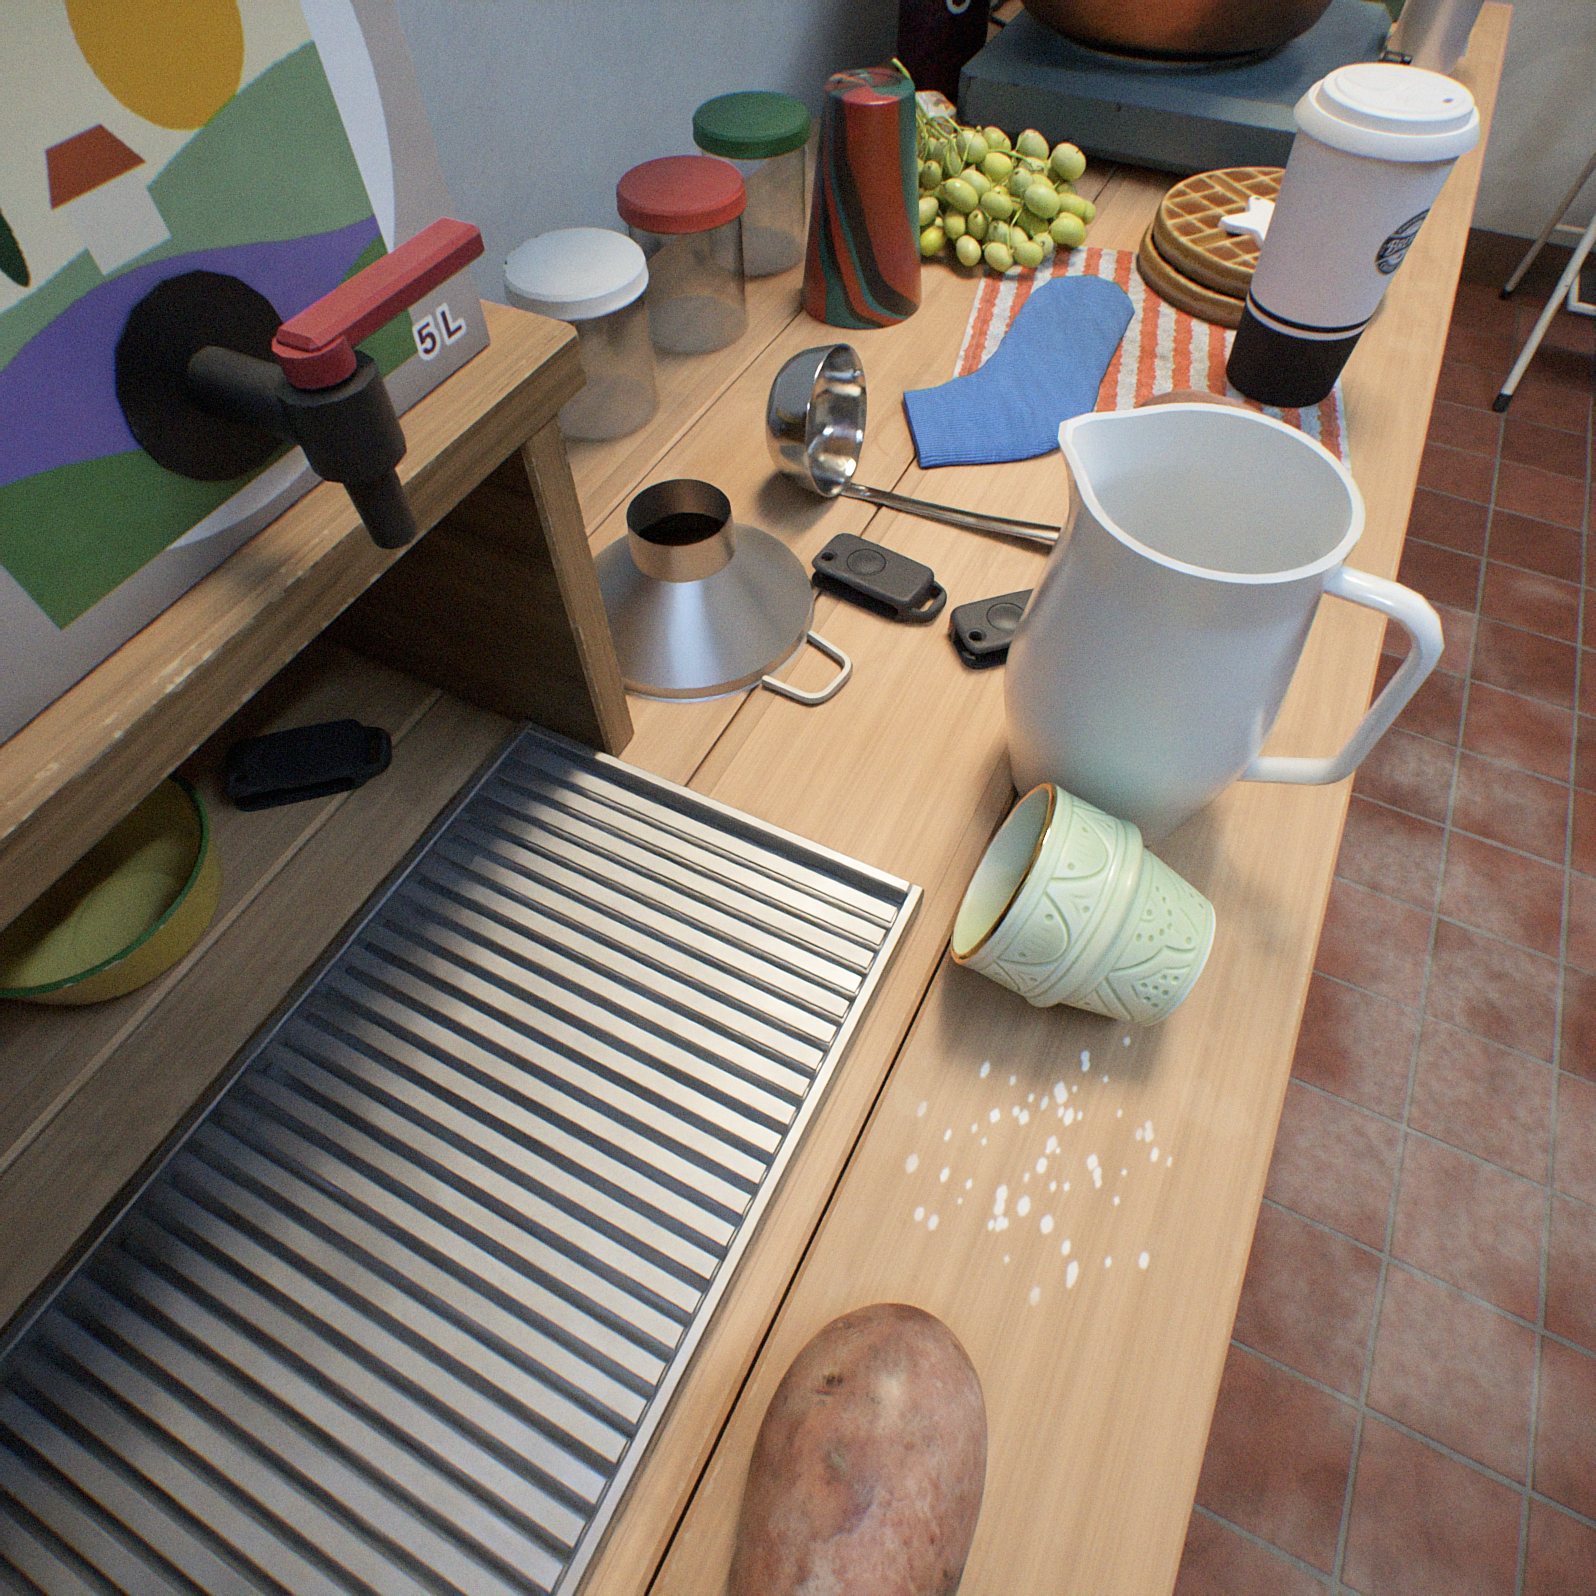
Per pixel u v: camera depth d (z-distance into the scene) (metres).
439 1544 0.291
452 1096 0.381
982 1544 0.300
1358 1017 1.284
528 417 0.310
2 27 0.169
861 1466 0.265
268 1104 0.380
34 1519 0.304
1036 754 0.404
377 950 0.418
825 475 0.597
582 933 0.421
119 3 0.184
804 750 0.481
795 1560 0.259
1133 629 0.334
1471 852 1.427
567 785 0.466
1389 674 1.629
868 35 0.981
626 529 0.579
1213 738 0.360
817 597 0.549
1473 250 2.305
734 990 0.393
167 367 0.217
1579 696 1.596
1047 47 0.824
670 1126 0.362
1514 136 2.118
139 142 0.196
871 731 0.487
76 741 0.217
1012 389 0.634
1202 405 0.355
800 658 0.516
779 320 0.710
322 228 0.239
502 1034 0.384
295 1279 0.334
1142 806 0.393
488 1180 0.352
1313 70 0.787
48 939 0.415
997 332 0.689
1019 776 0.442
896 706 0.496
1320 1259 1.117
